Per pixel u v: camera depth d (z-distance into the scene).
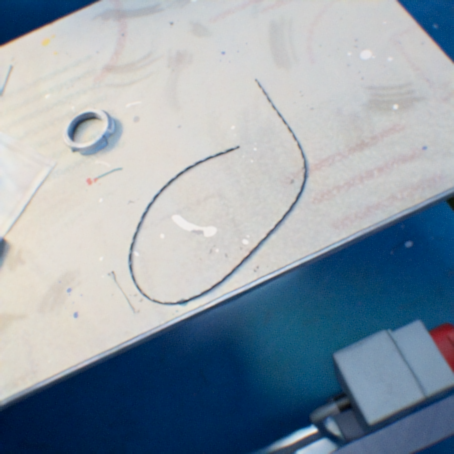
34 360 0.463
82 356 0.456
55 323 0.476
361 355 0.691
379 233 1.359
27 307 0.489
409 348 0.711
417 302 1.260
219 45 0.593
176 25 0.623
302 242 0.463
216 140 0.533
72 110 0.594
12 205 0.547
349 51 0.551
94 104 0.591
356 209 0.467
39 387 0.454
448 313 1.234
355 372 0.683
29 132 0.591
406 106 0.506
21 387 0.454
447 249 1.304
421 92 0.510
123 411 1.283
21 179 0.561
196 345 1.321
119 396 1.302
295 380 1.235
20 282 0.503
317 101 0.530
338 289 1.313
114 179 0.537
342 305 1.293
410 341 0.715
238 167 0.513
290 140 0.515
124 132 0.563
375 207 0.464
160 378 1.302
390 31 0.552
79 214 0.526
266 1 0.610
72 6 2.038
